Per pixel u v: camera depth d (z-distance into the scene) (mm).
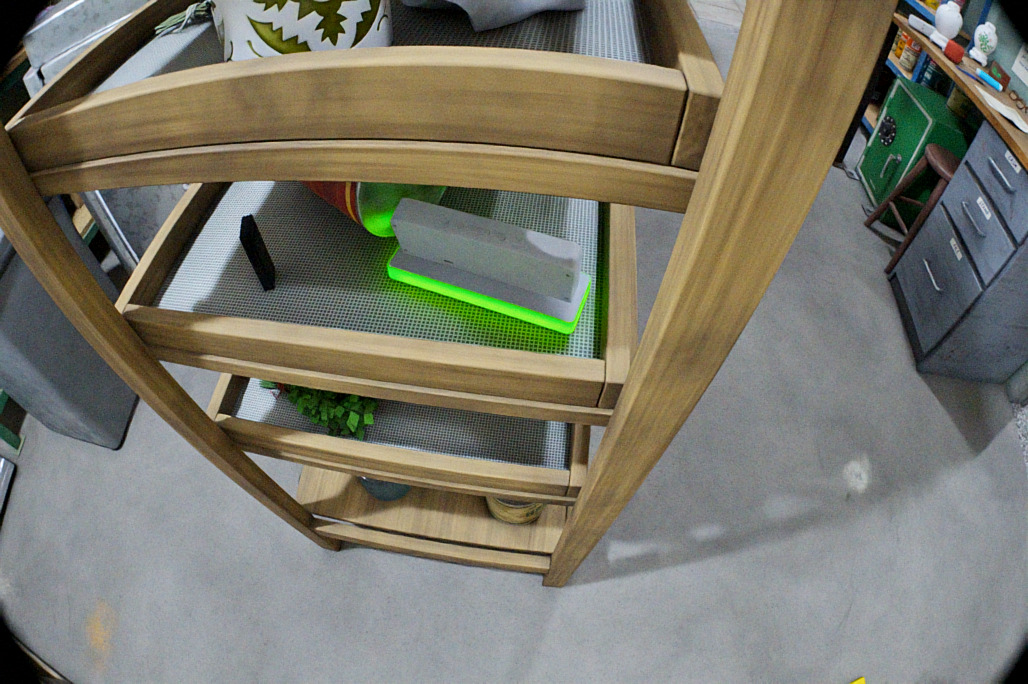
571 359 369
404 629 910
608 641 910
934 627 855
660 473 1114
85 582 850
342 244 468
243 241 381
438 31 268
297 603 918
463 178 224
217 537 976
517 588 970
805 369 1274
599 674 871
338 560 979
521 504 751
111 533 936
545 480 546
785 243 190
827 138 147
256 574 942
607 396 376
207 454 553
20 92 1095
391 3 302
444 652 889
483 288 421
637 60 253
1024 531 960
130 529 952
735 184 172
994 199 895
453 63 180
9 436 967
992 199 916
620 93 183
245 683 801
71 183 231
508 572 988
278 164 223
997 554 936
